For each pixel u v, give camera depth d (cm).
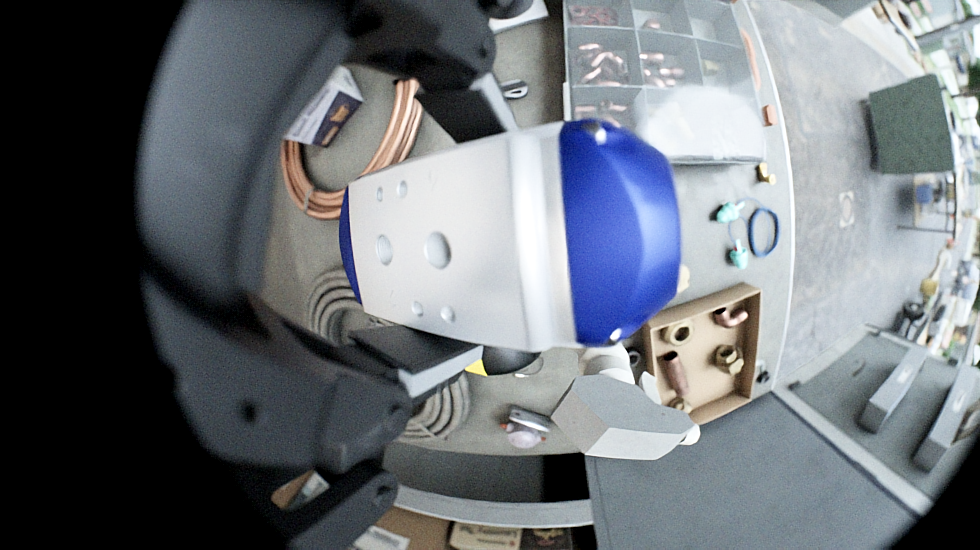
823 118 133.4
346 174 32.5
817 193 133.9
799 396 64.1
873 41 148.7
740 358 35.9
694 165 38.6
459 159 5.1
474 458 45.9
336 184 32.3
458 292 5.3
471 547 15.7
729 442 34.5
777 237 40.2
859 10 55.3
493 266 5.0
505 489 36.8
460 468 41.3
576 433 10.4
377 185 5.9
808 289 136.5
